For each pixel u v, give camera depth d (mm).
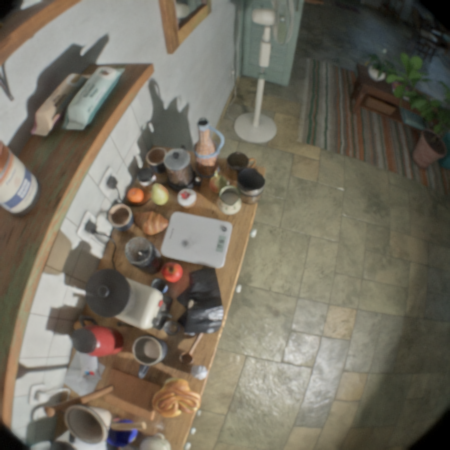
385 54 3089
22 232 372
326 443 1255
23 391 496
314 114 2381
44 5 203
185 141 1574
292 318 1672
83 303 848
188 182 995
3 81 327
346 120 2363
